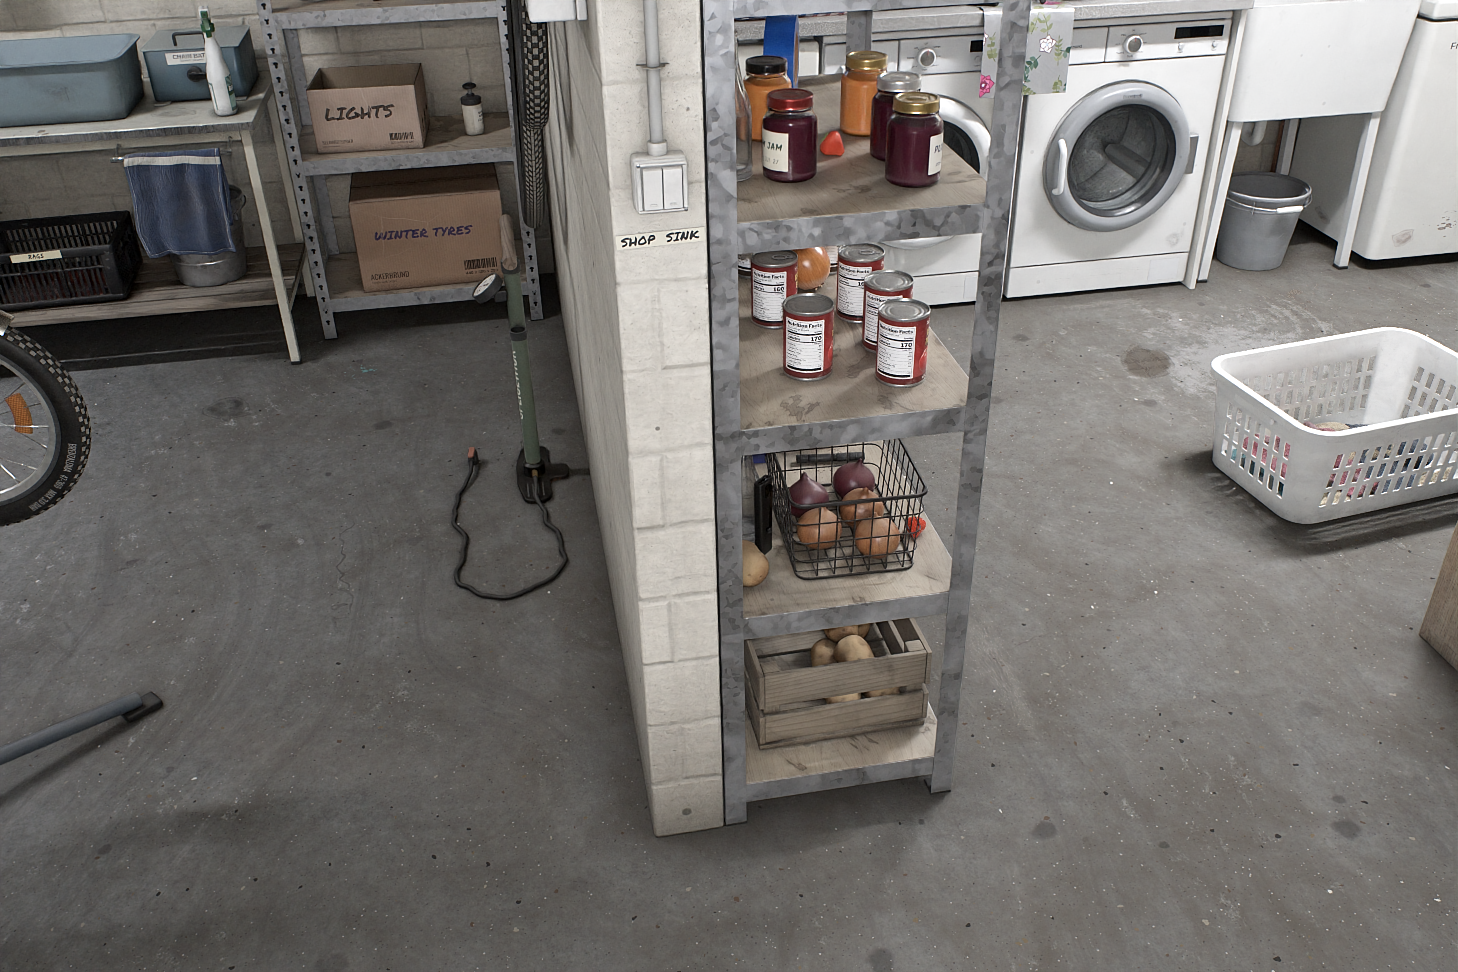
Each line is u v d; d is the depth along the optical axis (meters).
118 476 3.176
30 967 1.934
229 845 2.135
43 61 3.473
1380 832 2.111
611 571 2.595
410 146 3.633
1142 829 2.127
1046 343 3.725
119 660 2.558
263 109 3.475
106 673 2.524
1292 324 3.805
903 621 2.245
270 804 2.213
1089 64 3.624
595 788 2.231
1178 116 3.706
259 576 2.797
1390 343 3.174
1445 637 2.475
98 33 3.636
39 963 1.940
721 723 2.050
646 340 1.647
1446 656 2.478
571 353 3.488
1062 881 2.037
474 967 1.919
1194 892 2.013
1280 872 2.044
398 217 3.715
